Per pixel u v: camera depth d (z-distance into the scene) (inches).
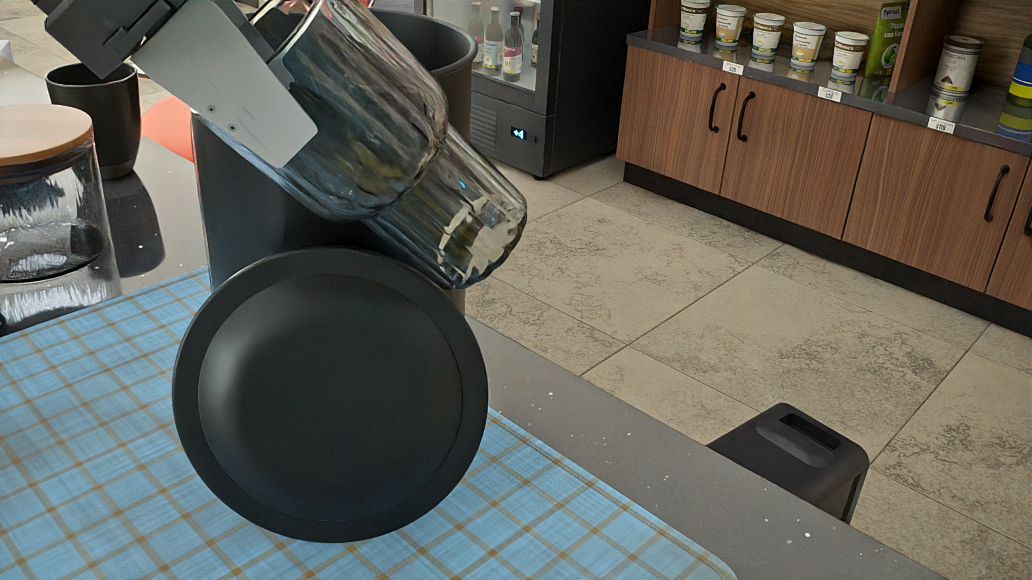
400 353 16.97
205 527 18.39
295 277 16.79
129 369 23.01
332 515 17.82
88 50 10.75
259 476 17.29
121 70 33.74
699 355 81.84
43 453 20.04
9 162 24.70
